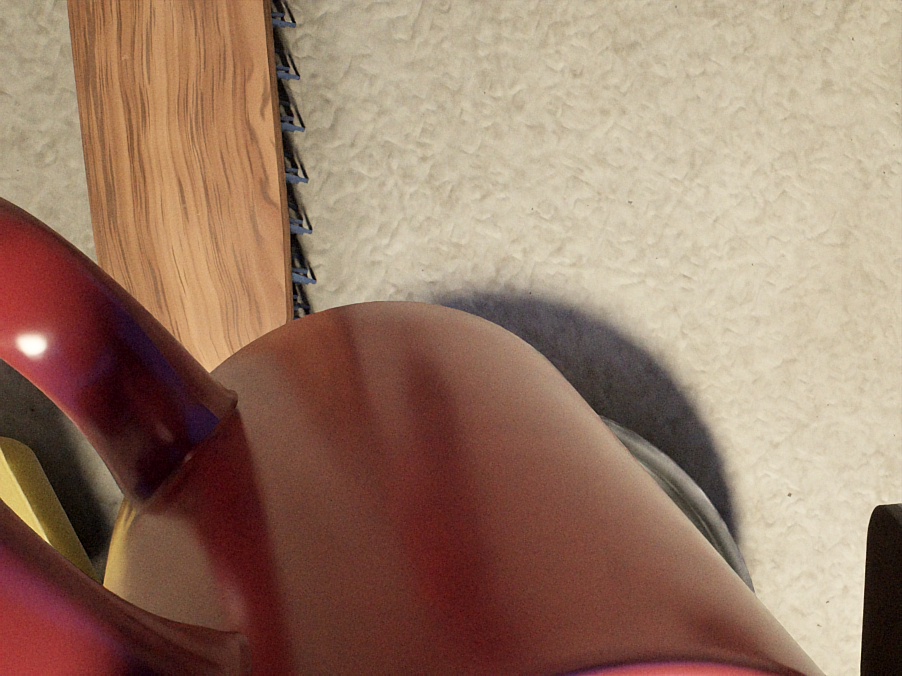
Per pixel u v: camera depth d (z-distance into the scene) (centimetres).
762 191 41.0
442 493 9.2
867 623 10.3
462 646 7.1
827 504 43.6
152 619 6.9
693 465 42.0
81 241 35.6
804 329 42.2
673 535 10.0
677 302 40.9
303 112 36.7
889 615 9.7
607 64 38.9
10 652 6.1
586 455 11.0
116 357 11.6
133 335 11.6
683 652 7.5
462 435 10.4
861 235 42.2
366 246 37.9
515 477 9.7
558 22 38.2
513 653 7.0
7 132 34.5
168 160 32.2
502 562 8.1
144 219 32.3
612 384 40.8
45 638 6.2
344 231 37.6
